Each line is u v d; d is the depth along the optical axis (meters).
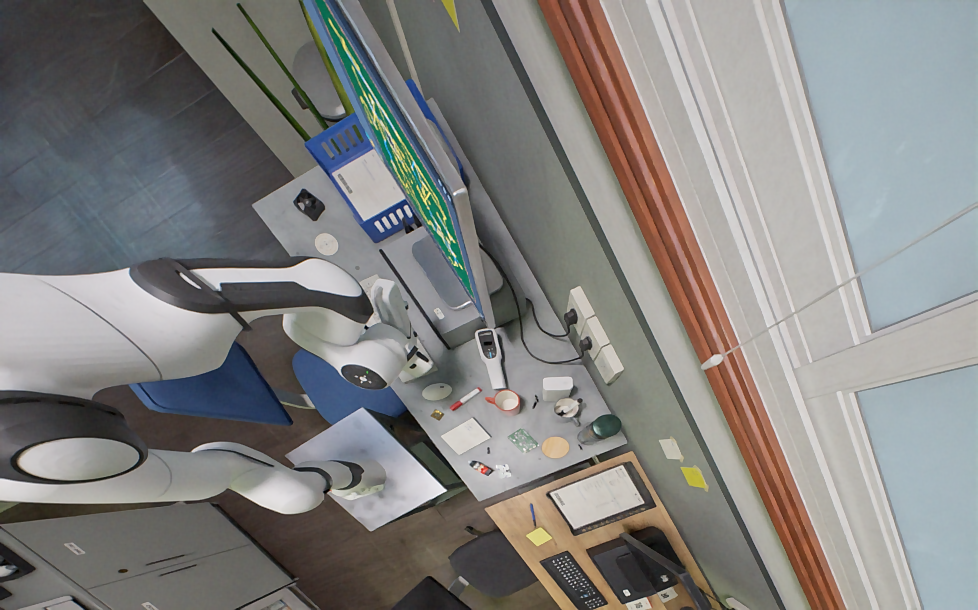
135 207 1.264
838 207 0.229
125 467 0.274
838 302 0.259
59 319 0.218
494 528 1.728
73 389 0.244
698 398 0.454
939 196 0.187
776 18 0.199
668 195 0.288
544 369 0.799
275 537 1.754
